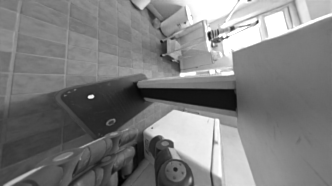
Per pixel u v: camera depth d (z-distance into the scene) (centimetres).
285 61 6.2
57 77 46.1
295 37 5.2
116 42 77.2
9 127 34.2
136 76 65.0
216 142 65.0
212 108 34.0
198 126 89.3
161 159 6.7
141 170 74.7
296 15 107.3
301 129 5.7
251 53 11.4
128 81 58.6
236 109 28.0
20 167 35.0
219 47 152.3
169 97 46.9
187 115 119.4
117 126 48.9
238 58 17.9
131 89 59.7
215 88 29.2
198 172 48.1
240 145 98.5
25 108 37.5
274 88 7.8
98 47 64.6
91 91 40.9
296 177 6.7
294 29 5.3
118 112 50.4
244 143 24.4
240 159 81.4
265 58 8.5
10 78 35.6
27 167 36.2
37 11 43.3
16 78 36.6
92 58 60.4
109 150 7.8
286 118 6.9
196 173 48.8
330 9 87.0
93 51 61.5
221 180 41.0
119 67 76.6
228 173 69.8
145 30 114.1
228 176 67.6
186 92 37.8
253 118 14.3
